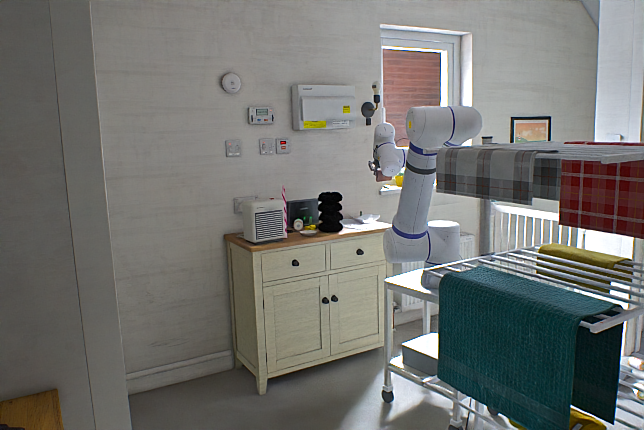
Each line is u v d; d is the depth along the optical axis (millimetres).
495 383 1482
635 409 2448
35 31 892
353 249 2903
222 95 2805
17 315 936
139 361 2766
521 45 3911
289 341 2782
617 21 2844
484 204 1877
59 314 973
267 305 2678
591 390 1446
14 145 900
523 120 4015
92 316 1004
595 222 1758
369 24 3211
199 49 2710
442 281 1640
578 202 1806
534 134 4100
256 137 2936
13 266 923
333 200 2823
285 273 2706
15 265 925
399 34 3479
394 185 3623
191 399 2692
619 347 1362
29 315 947
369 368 2991
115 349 1034
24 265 932
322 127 3040
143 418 2518
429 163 2037
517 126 3988
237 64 2824
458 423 2255
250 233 2606
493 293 1473
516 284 1533
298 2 2954
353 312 2970
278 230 2661
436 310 3800
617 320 1252
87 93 948
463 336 1577
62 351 984
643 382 2699
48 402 933
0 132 886
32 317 950
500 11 3756
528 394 1382
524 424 1403
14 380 947
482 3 3658
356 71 3208
